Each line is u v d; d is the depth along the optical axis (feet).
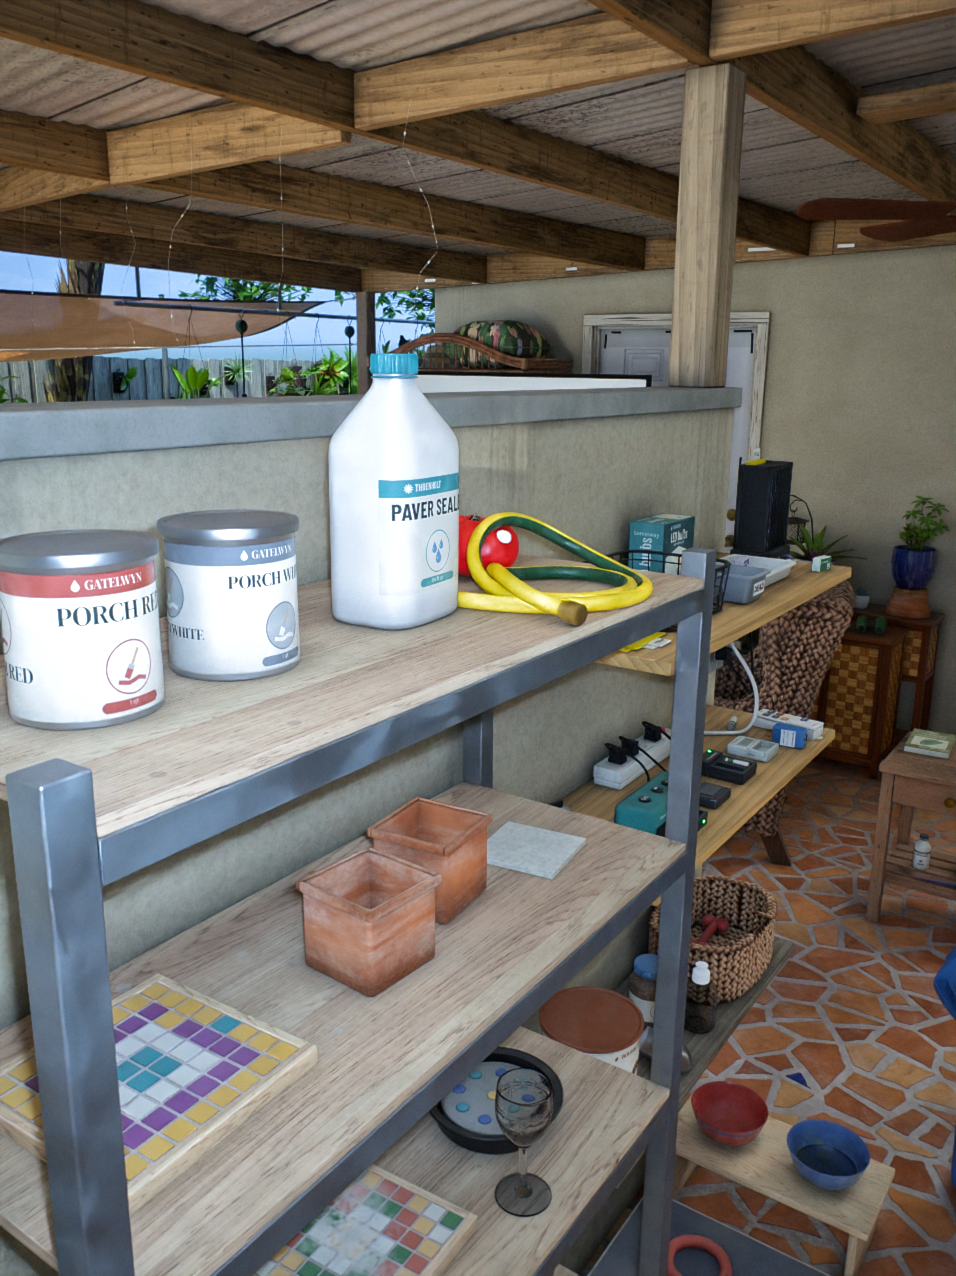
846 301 16.498
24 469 2.913
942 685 16.819
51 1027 1.887
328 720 2.390
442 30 6.921
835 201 7.971
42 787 1.757
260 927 3.637
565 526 5.469
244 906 3.776
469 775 4.911
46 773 1.810
